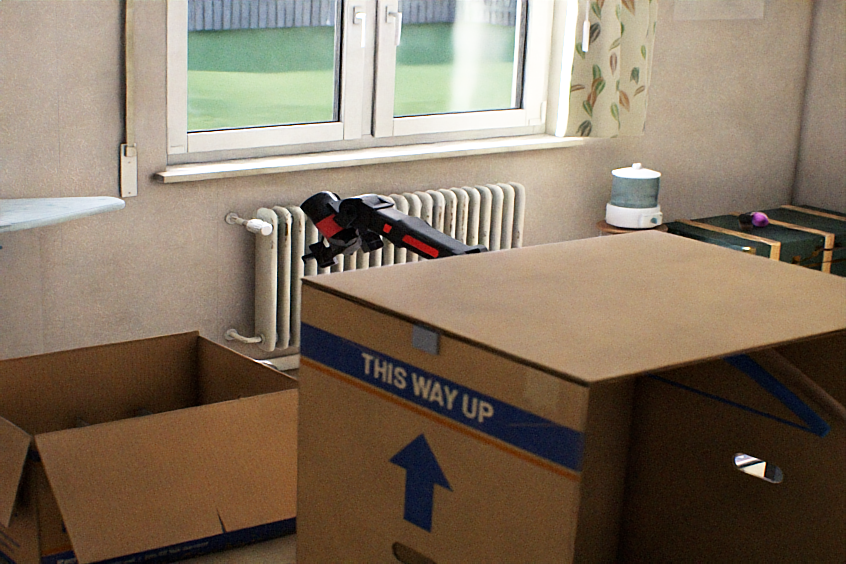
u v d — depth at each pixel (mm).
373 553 1996
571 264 2122
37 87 4603
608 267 2111
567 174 5940
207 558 2363
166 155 5042
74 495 2140
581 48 5570
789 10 6377
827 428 1979
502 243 5687
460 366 1784
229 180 5090
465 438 1800
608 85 5571
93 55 4675
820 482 2179
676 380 2367
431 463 1861
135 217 4932
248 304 5284
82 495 2146
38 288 4812
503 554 1784
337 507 2045
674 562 2441
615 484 2487
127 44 4703
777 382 2034
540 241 5966
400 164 5470
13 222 4238
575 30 5477
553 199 5938
